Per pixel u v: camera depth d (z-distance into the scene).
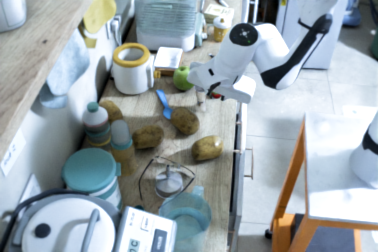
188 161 1.185
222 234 1.019
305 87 2.750
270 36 1.013
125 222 0.716
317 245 1.566
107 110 1.225
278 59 0.990
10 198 0.808
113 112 1.223
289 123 2.502
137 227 0.718
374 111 2.602
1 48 0.518
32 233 0.680
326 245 1.566
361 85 2.792
